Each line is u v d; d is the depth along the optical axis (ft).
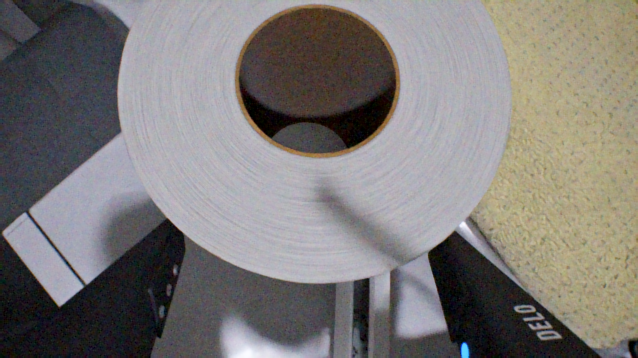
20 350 0.323
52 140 4.149
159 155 0.388
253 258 0.375
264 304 1.410
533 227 0.763
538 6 0.751
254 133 0.395
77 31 4.287
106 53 4.287
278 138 1.474
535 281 0.798
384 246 0.380
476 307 0.393
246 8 0.417
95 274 1.376
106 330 0.348
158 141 0.390
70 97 4.210
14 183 4.073
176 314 1.384
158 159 0.387
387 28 0.418
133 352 0.362
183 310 1.387
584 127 0.689
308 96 0.632
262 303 1.410
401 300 1.448
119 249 1.391
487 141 0.401
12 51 4.208
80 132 4.181
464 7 0.426
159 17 0.412
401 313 1.443
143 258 0.434
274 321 1.407
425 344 1.438
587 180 0.701
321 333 1.415
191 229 0.377
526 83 0.699
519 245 0.785
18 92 4.171
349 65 0.511
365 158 0.394
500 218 0.789
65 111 4.190
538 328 0.362
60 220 1.385
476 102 0.408
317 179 0.389
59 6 4.261
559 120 0.690
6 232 1.366
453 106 0.406
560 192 0.725
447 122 0.403
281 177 0.388
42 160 4.120
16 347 0.327
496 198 0.777
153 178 0.384
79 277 1.390
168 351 1.369
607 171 0.689
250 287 1.412
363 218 0.384
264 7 0.418
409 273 1.460
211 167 0.388
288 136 1.477
